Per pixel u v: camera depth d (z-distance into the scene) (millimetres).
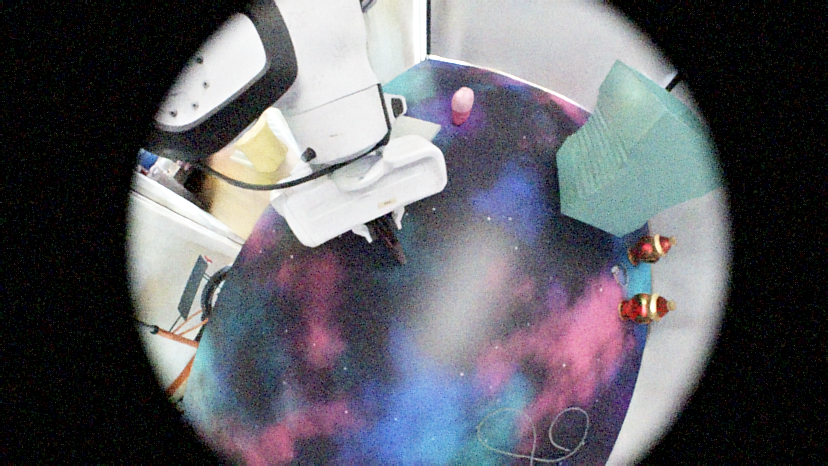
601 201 305
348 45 83
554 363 286
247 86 56
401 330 312
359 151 152
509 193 407
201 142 57
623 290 329
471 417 258
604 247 366
